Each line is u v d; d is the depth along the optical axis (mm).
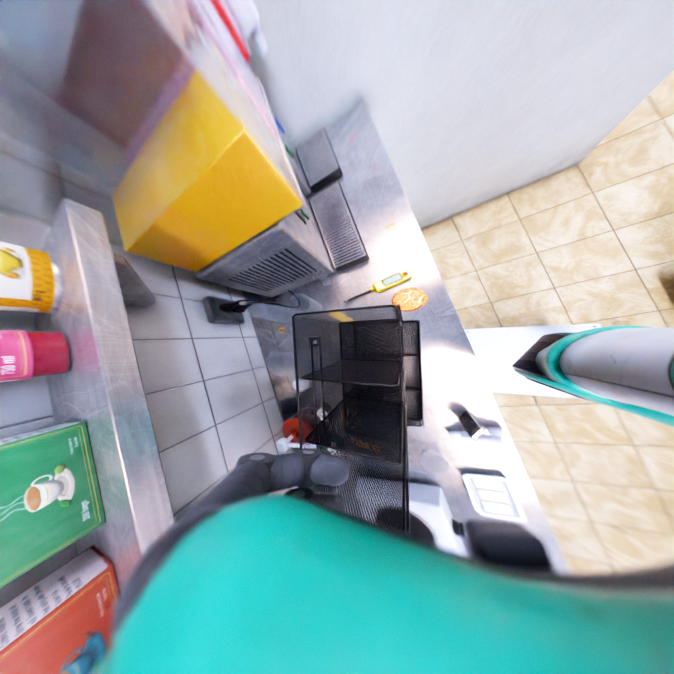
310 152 600
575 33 480
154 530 154
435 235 1224
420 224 1203
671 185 827
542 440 1054
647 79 621
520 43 478
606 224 912
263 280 525
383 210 519
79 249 173
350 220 524
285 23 382
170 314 417
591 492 982
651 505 899
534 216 1019
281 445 429
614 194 896
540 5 424
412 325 501
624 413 919
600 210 918
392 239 512
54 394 236
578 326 770
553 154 854
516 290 1067
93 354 165
